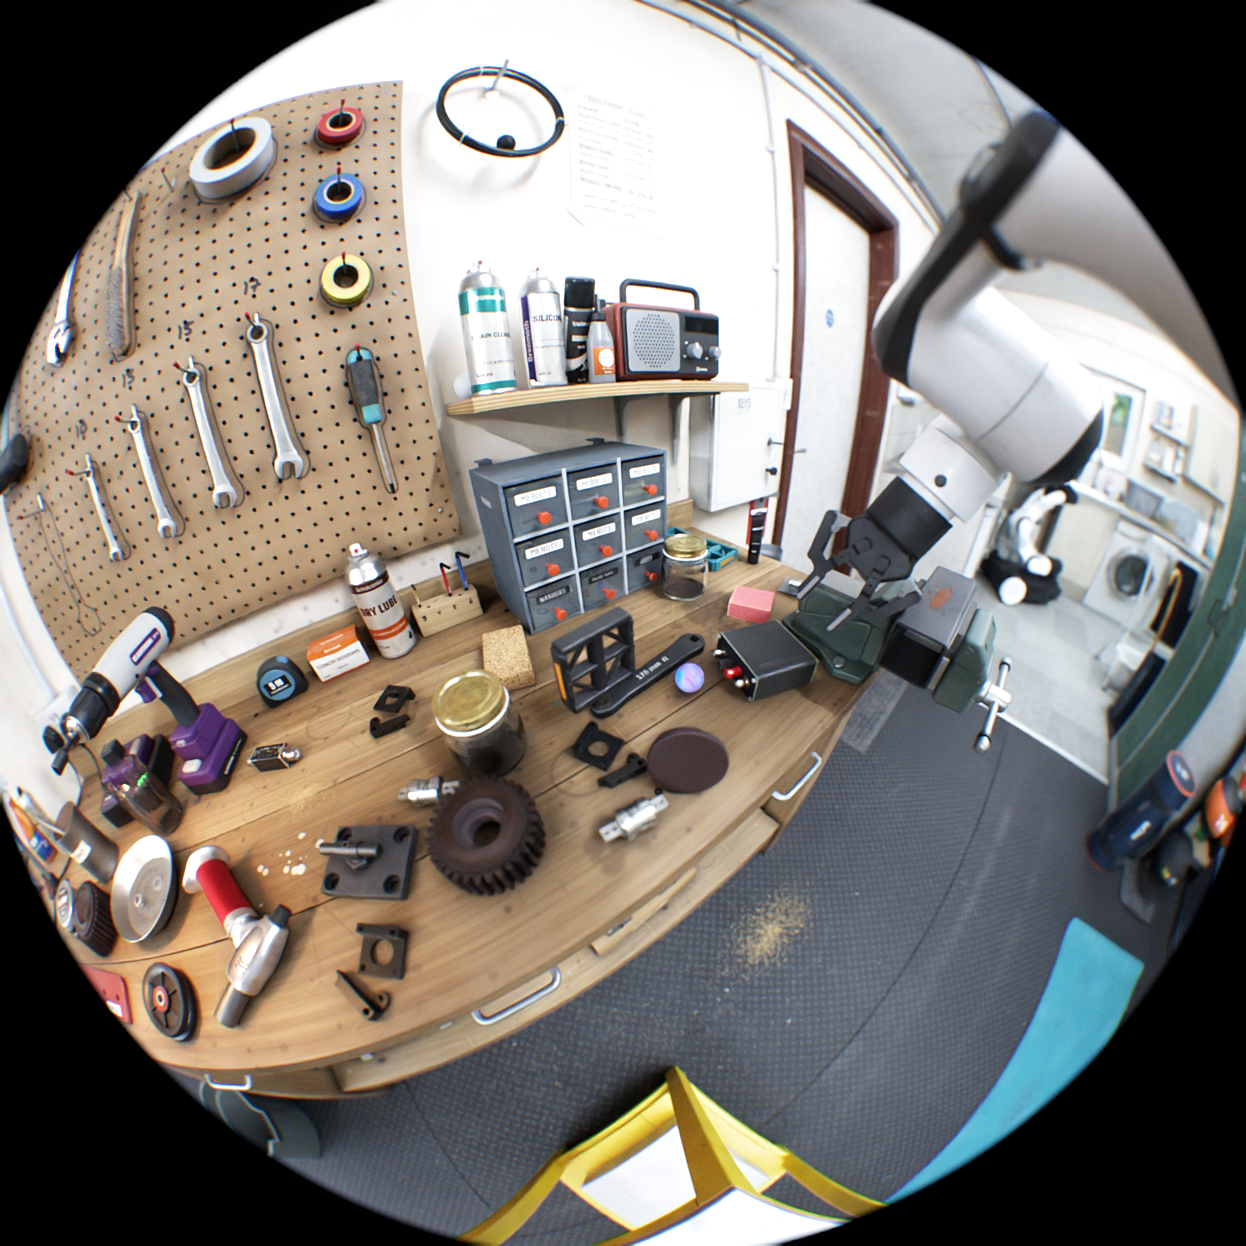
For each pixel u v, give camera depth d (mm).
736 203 574
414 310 390
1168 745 465
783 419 987
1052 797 881
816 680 445
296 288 284
